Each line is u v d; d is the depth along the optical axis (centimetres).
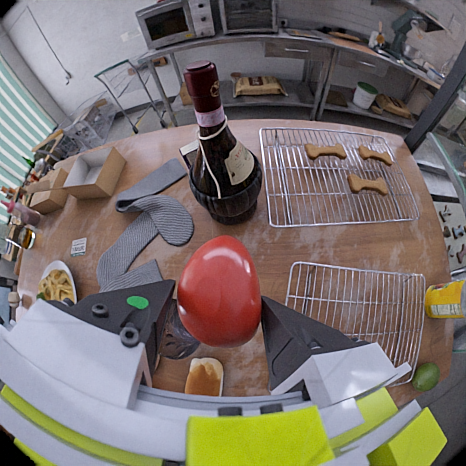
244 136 41.8
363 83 129.9
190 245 32.4
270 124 43.0
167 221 33.7
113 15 72.1
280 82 162.6
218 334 8.2
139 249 32.2
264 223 33.0
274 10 70.2
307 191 34.8
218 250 9.5
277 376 6.4
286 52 97.8
